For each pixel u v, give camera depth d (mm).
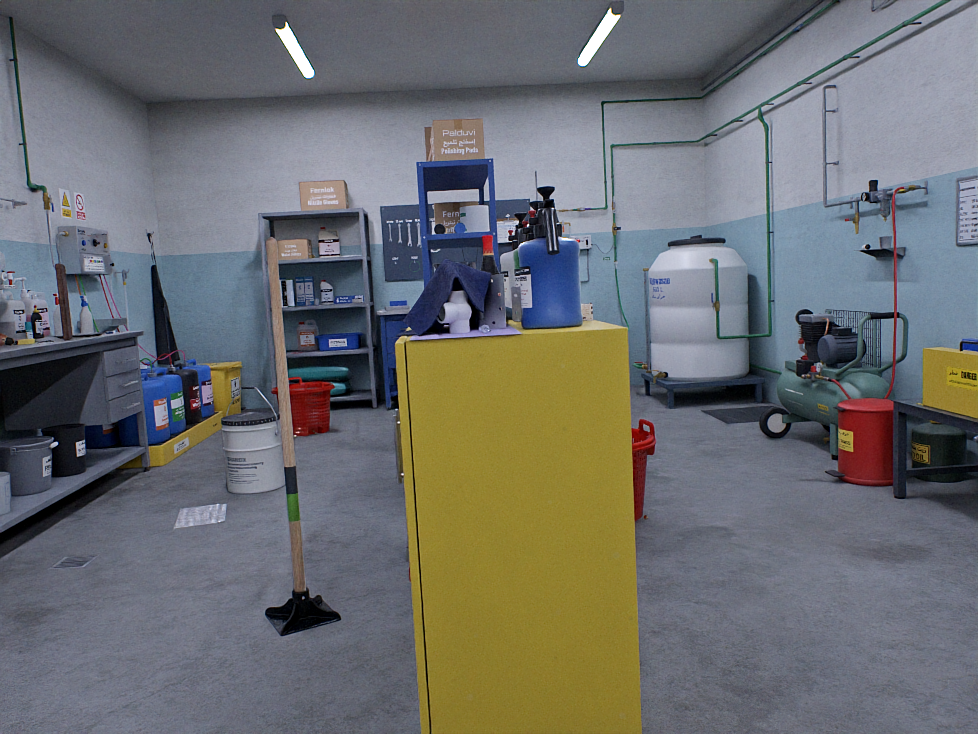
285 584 2895
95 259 5592
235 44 5606
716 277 5984
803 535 3109
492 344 1483
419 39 5732
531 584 1536
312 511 3840
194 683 2185
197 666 2285
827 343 4325
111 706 2083
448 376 1486
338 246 7117
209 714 2018
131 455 4706
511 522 1521
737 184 6630
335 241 7102
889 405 3706
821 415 4365
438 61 6325
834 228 5036
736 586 2647
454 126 4621
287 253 6967
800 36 5335
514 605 1539
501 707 1560
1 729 1997
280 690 2121
